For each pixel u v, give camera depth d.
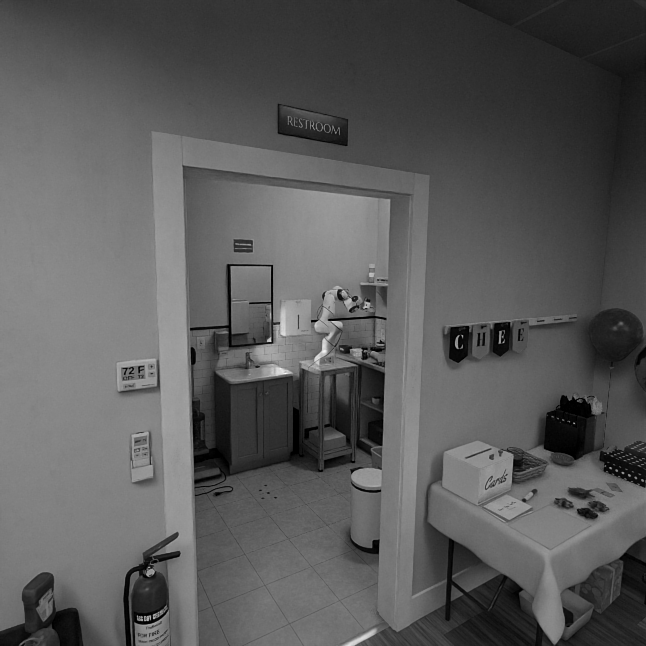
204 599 2.327
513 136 2.175
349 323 4.642
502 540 1.764
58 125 1.198
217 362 3.932
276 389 3.800
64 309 1.256
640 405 2.635
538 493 2.033
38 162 1.184
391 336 2.031
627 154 2.619
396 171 1.799
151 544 1.468
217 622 2.179
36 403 1.248
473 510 1.899
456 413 2.197
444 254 2.022
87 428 1.324
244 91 1.452
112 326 1.327
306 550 2.736
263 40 1.465
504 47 2.068
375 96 1.723
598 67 2.483
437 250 1.996
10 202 1.163
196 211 3.682
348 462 3.966
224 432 3.771
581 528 1.763
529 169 2.270
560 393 2.676
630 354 2.666
